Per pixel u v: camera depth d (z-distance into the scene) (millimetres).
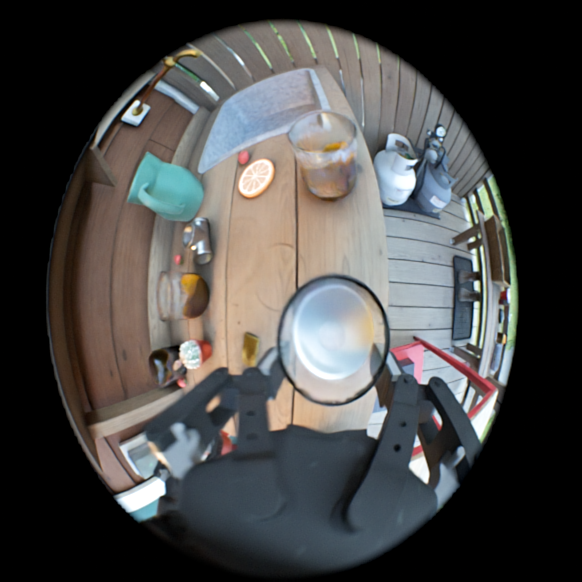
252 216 245
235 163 264
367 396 179
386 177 567
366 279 181
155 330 320
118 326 228
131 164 168
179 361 217
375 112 333
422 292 744
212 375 71
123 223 216
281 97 317
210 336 290
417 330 763
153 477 169
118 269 225
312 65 160
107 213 148
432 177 395
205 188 301
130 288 269
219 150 359
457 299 578
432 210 555
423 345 619
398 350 722
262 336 242
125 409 164
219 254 275
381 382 69
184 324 330
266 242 236
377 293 176
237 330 261
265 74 240
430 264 702
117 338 221
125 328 251
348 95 299
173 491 61
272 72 231
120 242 219
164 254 342
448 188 329
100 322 164
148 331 327
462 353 440
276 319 232
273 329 234
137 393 256
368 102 292
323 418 205
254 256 245
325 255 202
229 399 71
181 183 224
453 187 407
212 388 62
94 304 146
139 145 161
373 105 295
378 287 175
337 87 155
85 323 111
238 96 291
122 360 228
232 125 377
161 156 266
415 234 743
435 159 257
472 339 461
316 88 174
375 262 175
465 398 358
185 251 326
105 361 166
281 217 225
